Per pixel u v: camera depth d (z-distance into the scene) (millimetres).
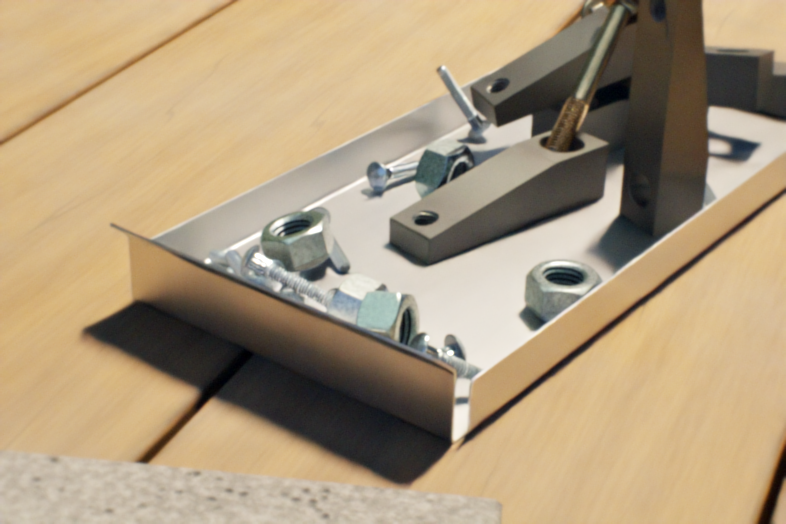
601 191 747
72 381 594
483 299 656
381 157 769
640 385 601
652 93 690
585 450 561
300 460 551
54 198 736
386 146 770
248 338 611
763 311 655
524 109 768
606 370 610
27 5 983
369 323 571
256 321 604
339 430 569
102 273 671
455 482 542
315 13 983
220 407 580
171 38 943
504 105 762
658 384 602
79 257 684
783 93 839
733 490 542
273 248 663
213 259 672
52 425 567
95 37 934
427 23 971
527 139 739
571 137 735
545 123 780
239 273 643
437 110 798
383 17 980
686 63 677
